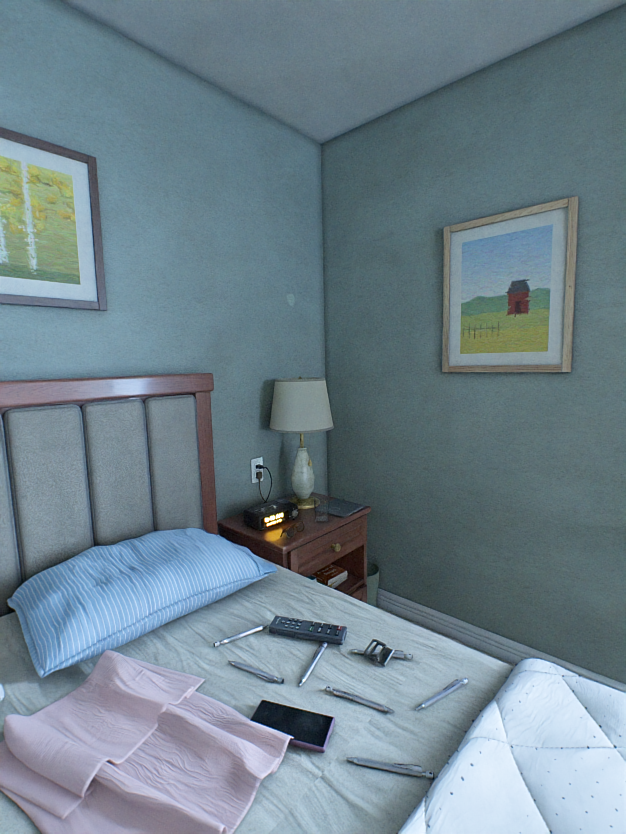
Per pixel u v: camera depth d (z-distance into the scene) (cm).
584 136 144.7
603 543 153.9
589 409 152.6
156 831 59.2
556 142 150.4
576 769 64.2
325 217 223.1
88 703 82.5
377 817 61.0
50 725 76.9
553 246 153.7
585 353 151.6
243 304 189.3
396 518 213.2
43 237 128.6
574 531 159.9
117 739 74.3
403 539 211.7
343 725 77.0
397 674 89.4
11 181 121.6
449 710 79.8
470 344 178.0
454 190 176.6
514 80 157.1
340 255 219.2
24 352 127.9
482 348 174.8
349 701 82.4
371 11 135.9
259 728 74.3
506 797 60.0
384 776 67.2
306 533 166.1
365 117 196.5
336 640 98.9
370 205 204.2
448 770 61.3
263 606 116.2
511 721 71.2
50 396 124.5
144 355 156.4
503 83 159.7
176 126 159.9
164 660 95.1
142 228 152.8
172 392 154.3
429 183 183.5
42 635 91.8
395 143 192.0
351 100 183.3
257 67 161.1
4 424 116.6
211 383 166.6
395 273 199.2
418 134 184.3
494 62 160.7
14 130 122.1
